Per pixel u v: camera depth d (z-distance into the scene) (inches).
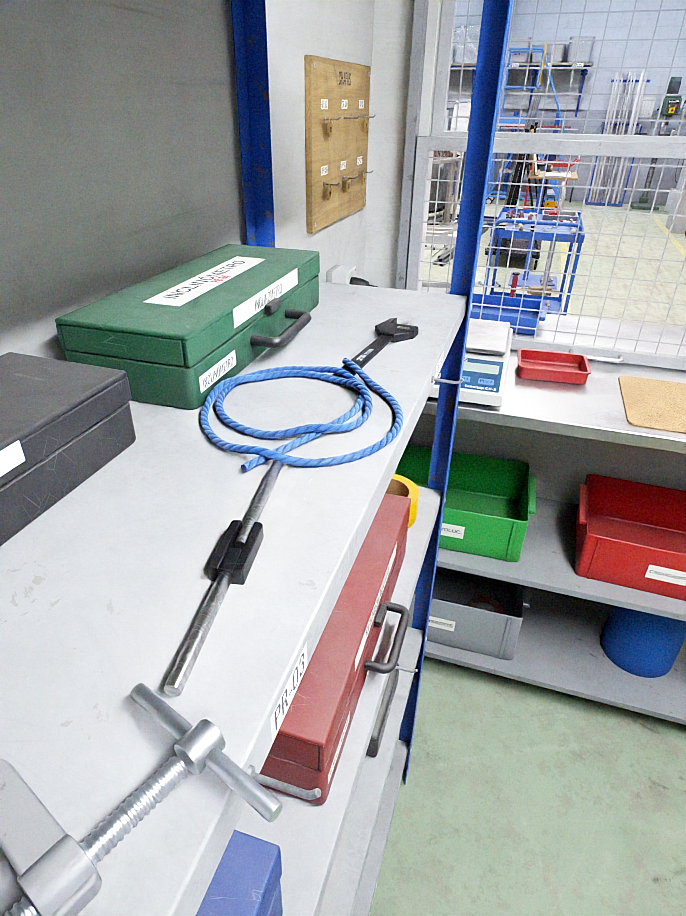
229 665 11.87
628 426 48.46
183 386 21.02
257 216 36.73
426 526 38.66
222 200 33.61
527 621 73.19
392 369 25.11
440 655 68.58
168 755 10.23
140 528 15.63
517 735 65.07
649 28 366.27
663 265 256.81
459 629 67.73
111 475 17.82
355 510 16.42
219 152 32.42
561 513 68.93
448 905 51.23
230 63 31.91
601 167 410.11
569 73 389.88
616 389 54.73
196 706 11.06
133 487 17.28
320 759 21.44
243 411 21.58
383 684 28.21
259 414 21.38
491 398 50.23
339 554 14.82
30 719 10.80
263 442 19.63
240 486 17.38
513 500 70.80
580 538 60.94
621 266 254.45
